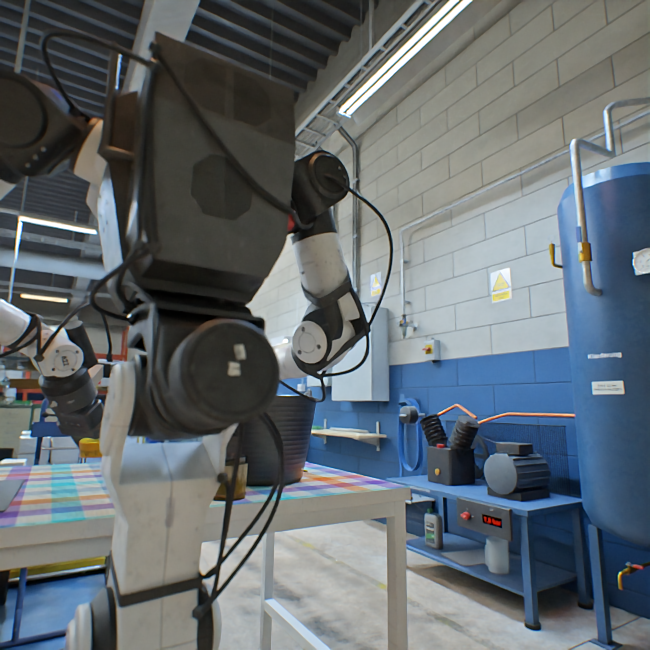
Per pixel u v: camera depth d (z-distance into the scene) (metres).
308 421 1.233
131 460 0.647
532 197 2.851
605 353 1.850
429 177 3.691
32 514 0.825
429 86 3.813
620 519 1.739
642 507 1.690
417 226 3.752
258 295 6.541
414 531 3.408
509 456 2.307
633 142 2.370
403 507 1.160
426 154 3.753
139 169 0.513
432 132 3.719
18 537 0.744
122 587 0.587
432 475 2.753
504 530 2.099
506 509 2.103
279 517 0.987
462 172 3.385
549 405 2.607
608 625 1.861
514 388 2.814
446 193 3.505
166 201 0.541
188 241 0.554
